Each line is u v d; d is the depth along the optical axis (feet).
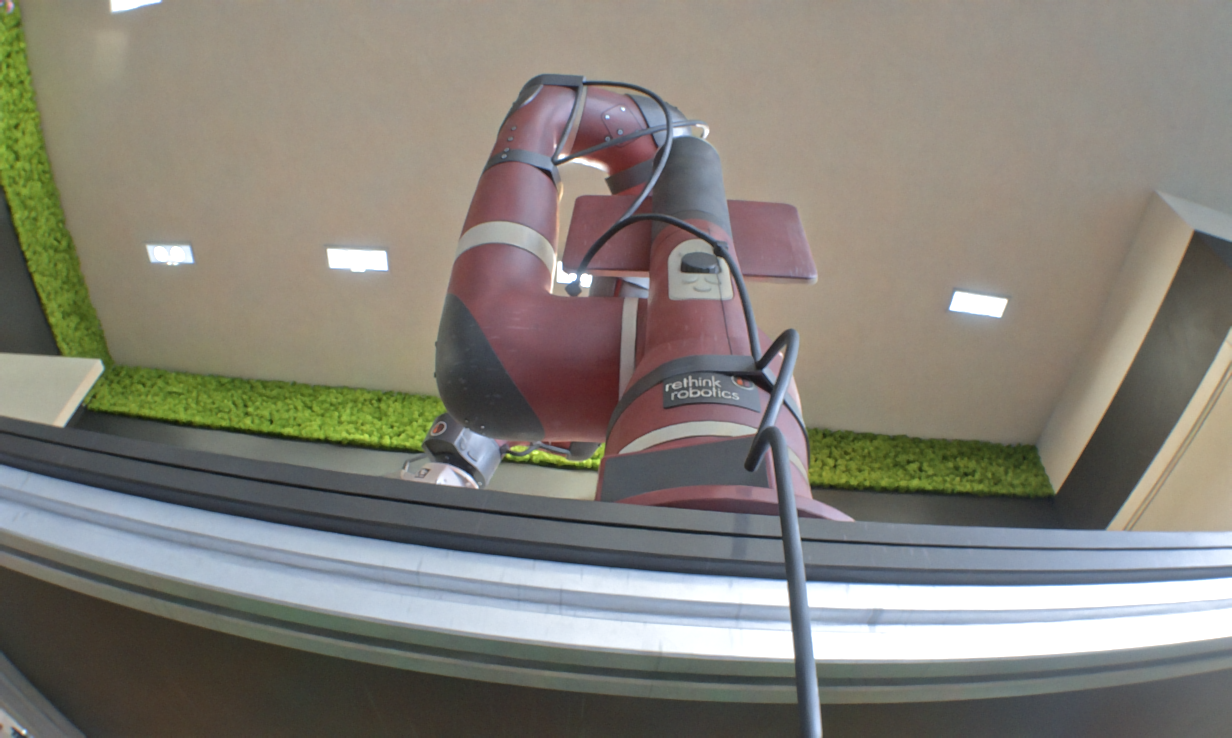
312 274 8.764
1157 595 1.046
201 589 0.949
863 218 7.909
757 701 1.041
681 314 1.807
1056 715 1.435
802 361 9.270
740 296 1.778
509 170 2.590
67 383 6.170
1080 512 8.563
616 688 1.025
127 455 1.058
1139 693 1.395
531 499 1.089
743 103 7.157
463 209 8.128
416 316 9.126
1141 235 7.485
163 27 6.563
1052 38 6.234
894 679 1.028
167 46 6.722
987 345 8.906
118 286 8.953
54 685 1.820
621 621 0.987
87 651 1.541
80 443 1.060
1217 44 5.783
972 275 8.255
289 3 6.508
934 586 1.060
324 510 1.036
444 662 1.008
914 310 8.652
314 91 7.189
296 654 1.339
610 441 1.594
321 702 1.489
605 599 1.022
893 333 8.897
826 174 7.603
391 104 7.305
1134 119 6.641
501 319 2.170
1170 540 1.099
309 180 7.909
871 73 6.805
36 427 1.071
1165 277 7.010
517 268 2.349
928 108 6.977
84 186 7.880
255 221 8.272
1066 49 6.282
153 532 1.018
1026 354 8.949
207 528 1.019
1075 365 9.001
